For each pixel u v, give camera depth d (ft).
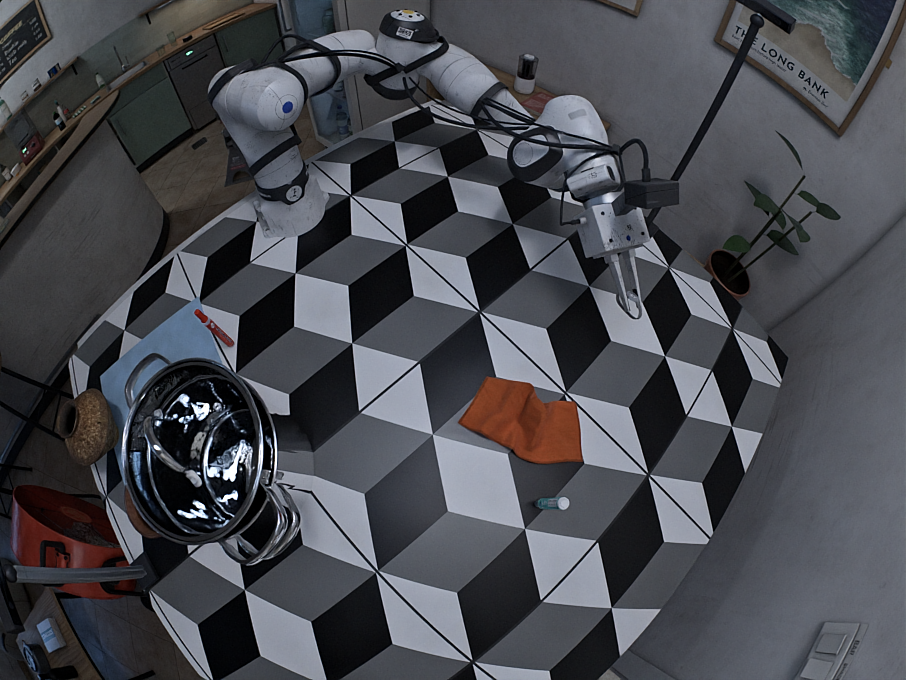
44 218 2.918
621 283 1.724
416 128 3.129
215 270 2.346
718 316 2.348
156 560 1.435
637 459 1.884
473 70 1.848
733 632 1.414
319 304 2.246
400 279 2.347
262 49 7.722
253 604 1.428
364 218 2.577
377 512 1.728
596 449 1.911
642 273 2.472
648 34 2.892
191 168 7.346
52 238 3.228
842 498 1.326
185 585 1.404
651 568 1.596
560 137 1.643
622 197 1.507
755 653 1.085
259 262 2.382
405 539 1.674
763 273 3.841
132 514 1.260
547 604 1.530
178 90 6.663
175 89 6.648
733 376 2.132
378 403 1.987
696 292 2.432
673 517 1.725
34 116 3.745
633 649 2.150
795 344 3.254
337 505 1.729
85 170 3.431
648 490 1.802
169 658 2.845
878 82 1.028
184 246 2.463
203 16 6.365
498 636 1.449
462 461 1.867
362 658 1.356
